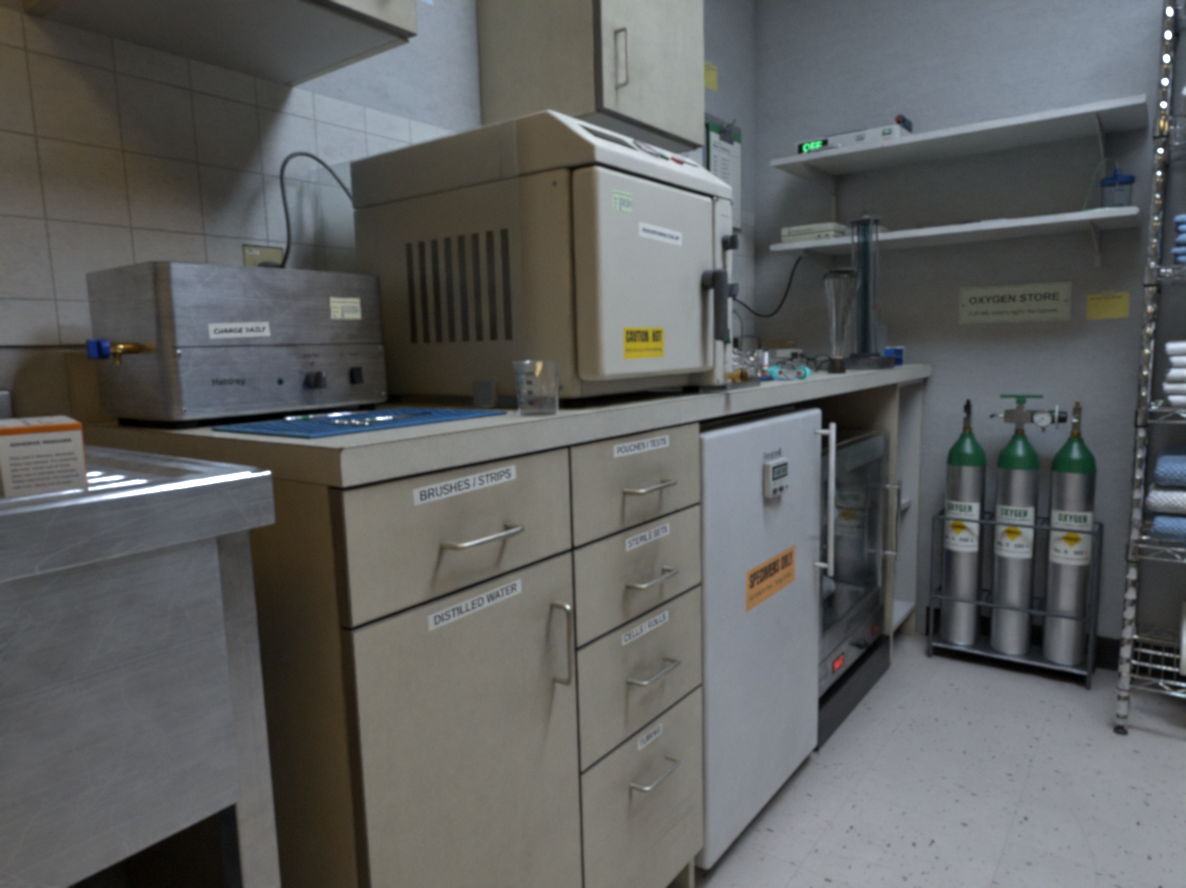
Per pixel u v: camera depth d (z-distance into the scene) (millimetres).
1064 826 1584
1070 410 2293
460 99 1640
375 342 1151
